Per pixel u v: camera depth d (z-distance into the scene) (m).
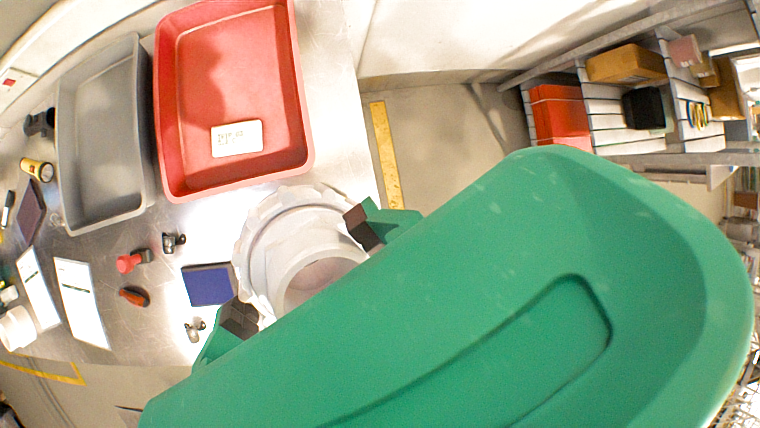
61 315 0.359
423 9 0.613
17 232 0.302
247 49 0.406
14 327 0.245
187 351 0.442
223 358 0.073
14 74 0.144
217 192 0.375
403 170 1.423
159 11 0.333
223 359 0.073
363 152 0.469
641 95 0.818
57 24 0.157
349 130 0.460
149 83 0.376
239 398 0.057
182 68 0.385
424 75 1.204
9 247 0.291
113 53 0.315
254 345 0.070
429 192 1.461
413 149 1.421
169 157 0.366
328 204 0.132
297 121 0.439
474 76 1.305
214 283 0.430
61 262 0.353
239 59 0.406
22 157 0.292
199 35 0.382
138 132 0.336
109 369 1.174
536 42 0.866
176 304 0.431
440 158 1.453
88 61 0.287
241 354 0.070
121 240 0.395
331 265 0.177
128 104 0.367
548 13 0.624
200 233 0.430
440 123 1.433
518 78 1.252
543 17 0.654
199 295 0.426
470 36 0.812
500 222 0.057
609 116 0.934
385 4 0.568
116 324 0.402
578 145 1.244
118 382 1.195
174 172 0.377
